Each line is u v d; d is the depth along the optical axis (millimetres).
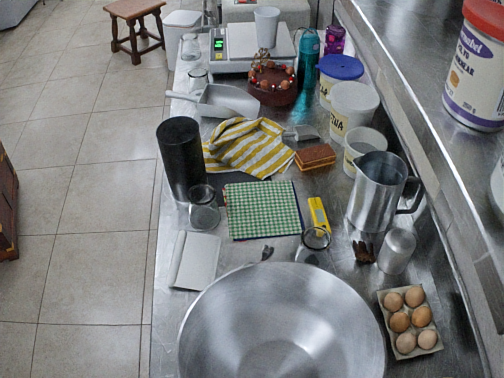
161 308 879
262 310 829
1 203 1903
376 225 974
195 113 1311
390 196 902
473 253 298
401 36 478
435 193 757
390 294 841
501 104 332
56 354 1665
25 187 2323
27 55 3441
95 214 2186
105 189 2304
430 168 771
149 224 2145
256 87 1307
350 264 949
